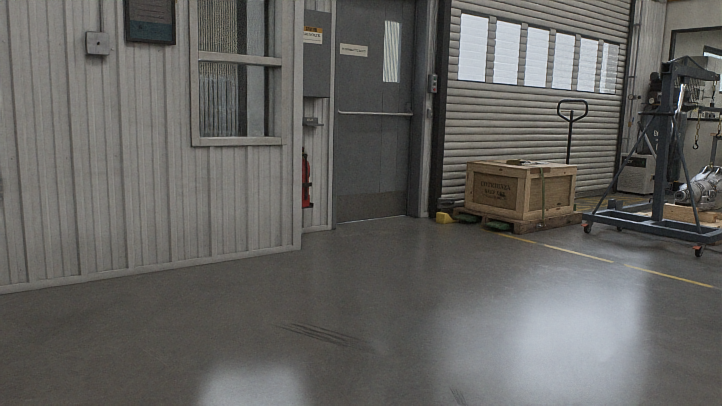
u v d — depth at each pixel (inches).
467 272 137.47
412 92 201.62
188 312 105.15
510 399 76.28
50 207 114.72
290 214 151.91
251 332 96.78
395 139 201.19
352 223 193.09
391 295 118.66
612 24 265.38
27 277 113.72
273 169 146.10
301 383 79.24
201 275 128.53
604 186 284.52
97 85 116.62
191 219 134.52
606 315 109.83
